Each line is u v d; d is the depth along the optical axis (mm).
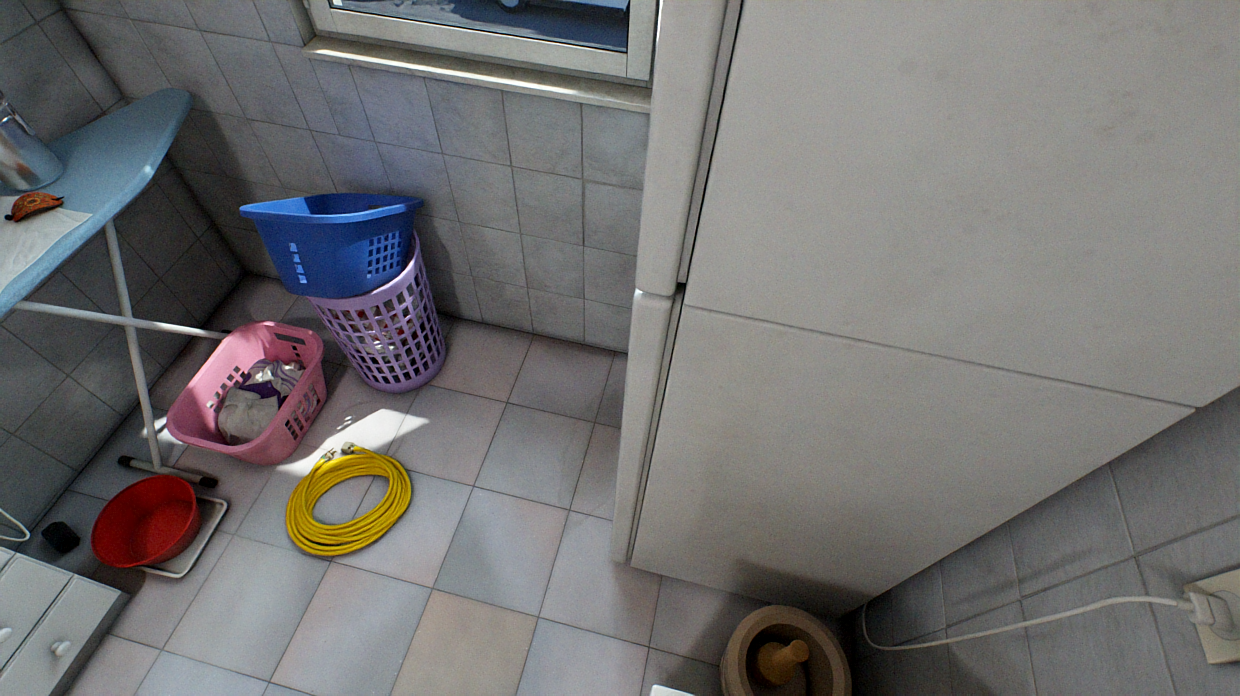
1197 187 462
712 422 928
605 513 1809
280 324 1902
